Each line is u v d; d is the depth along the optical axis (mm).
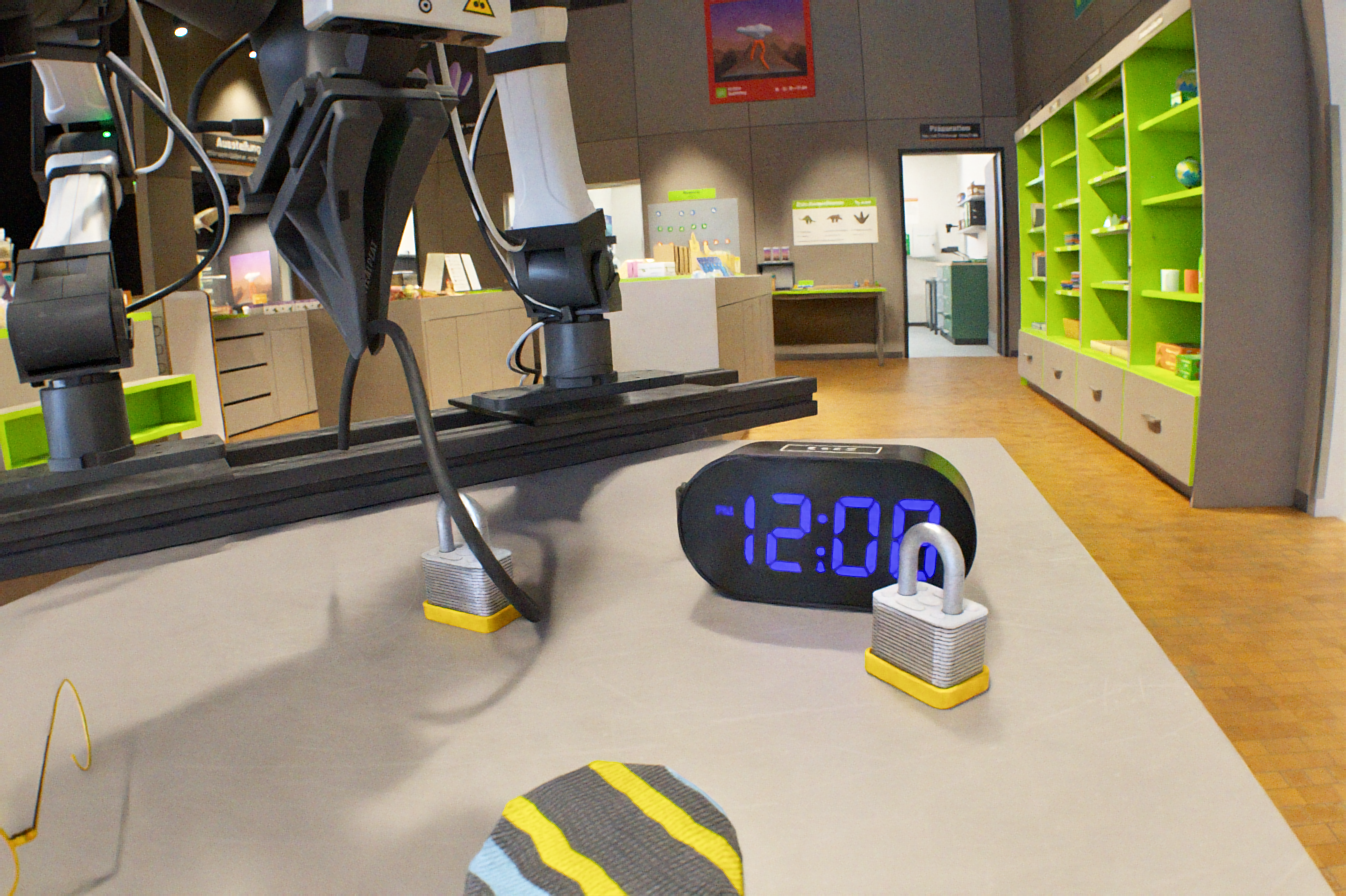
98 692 283
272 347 6082
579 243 659
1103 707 248
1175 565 2207
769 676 294
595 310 710
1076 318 4942
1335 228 2263
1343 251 2274
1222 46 2349
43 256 461
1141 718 237
